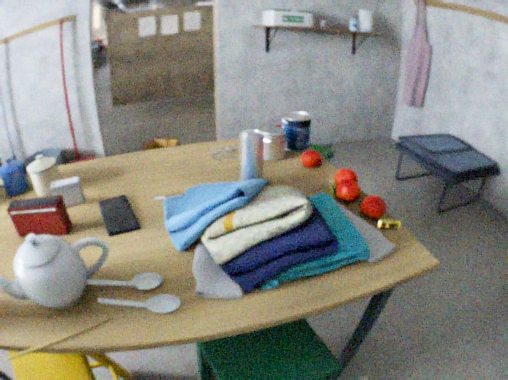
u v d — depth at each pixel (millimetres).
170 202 741
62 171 916
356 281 540
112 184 840
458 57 1947
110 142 2995
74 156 2268
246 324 466
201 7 3731
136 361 1050
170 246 627
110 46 3662
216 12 2008
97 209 734
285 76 2445
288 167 920
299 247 530
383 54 2552
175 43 3945
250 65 2314
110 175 886
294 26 1979
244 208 613
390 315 1252
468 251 1575
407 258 584
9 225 658
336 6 2180
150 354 1090
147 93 4239
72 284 432
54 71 1843
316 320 1265
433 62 2245
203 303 502
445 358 980
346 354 845
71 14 1634
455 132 2257
